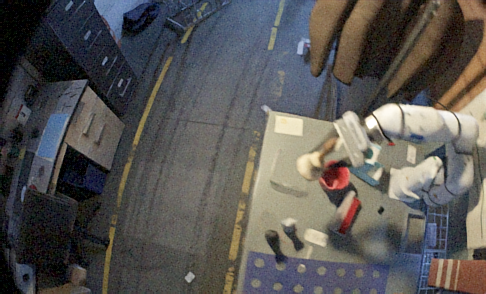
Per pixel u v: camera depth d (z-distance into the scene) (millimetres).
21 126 1122
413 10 669
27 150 1072
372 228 917
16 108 1073
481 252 527
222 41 2220
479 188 519
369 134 575
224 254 1690
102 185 1761
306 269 866
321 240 900
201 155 1883
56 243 1037
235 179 1841
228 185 1827
